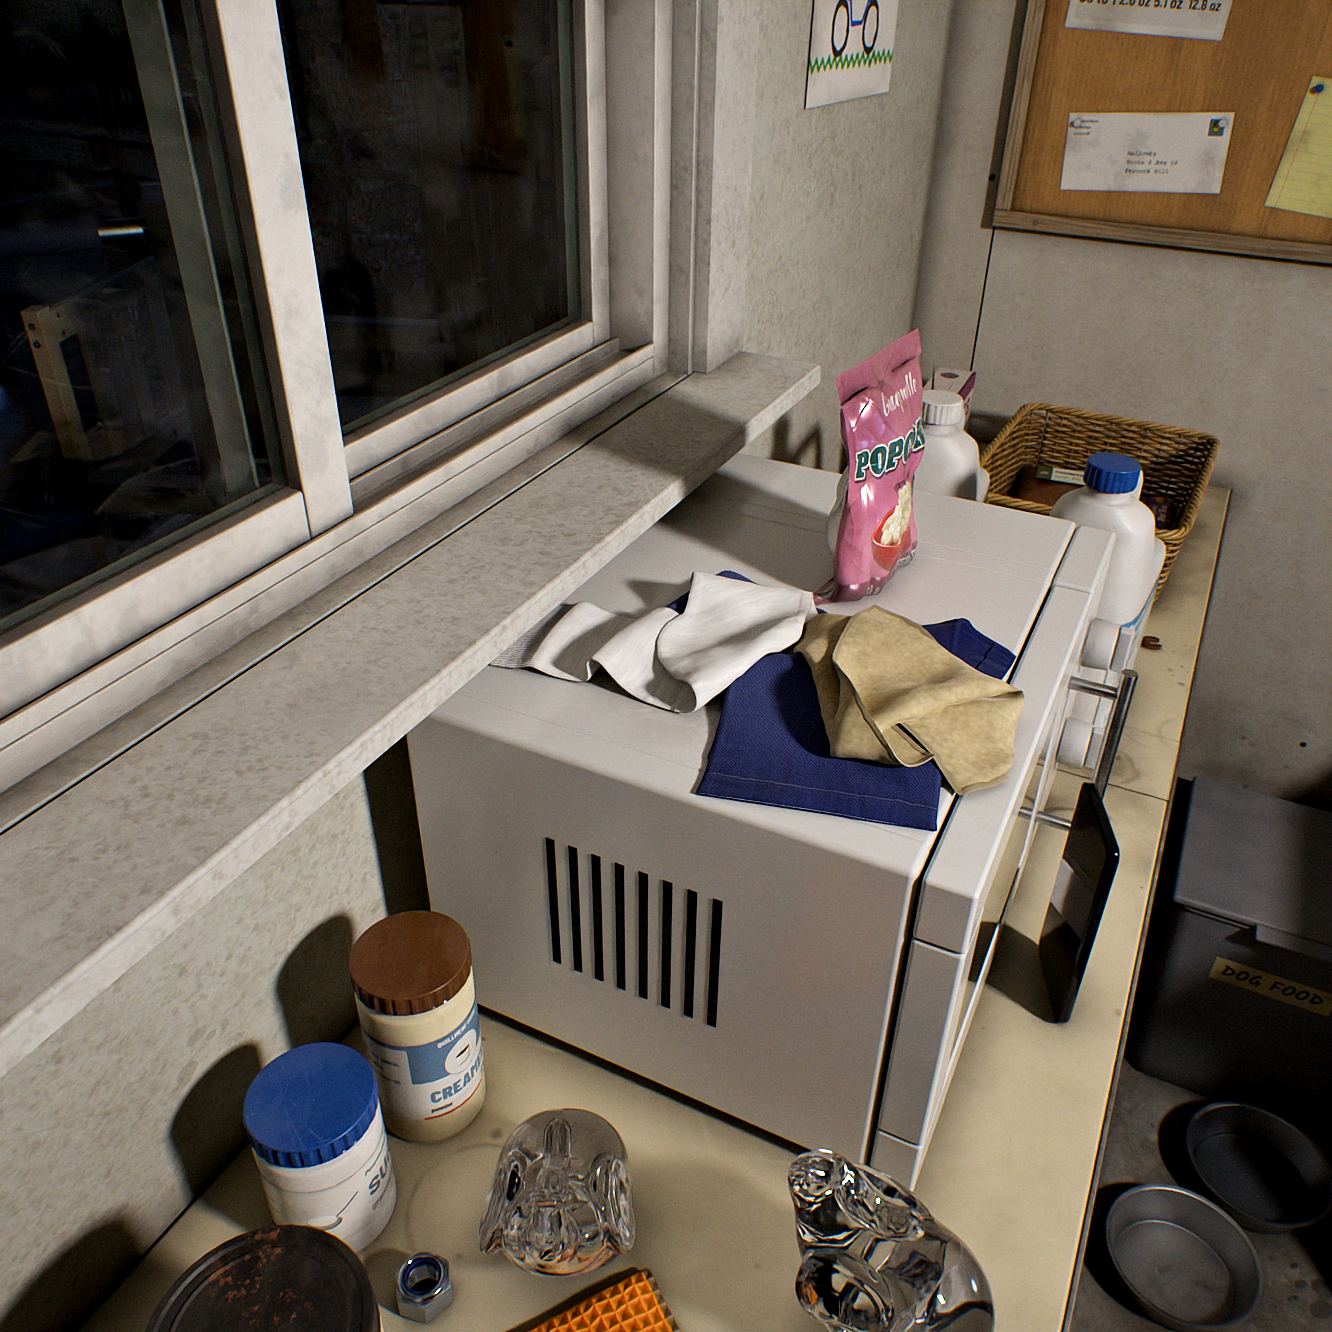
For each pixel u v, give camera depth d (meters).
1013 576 0.834
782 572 0.833
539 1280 0.663
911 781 0.623
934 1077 0.635
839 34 1.166
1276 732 1.795
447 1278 0.642
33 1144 0.576
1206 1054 1.750
